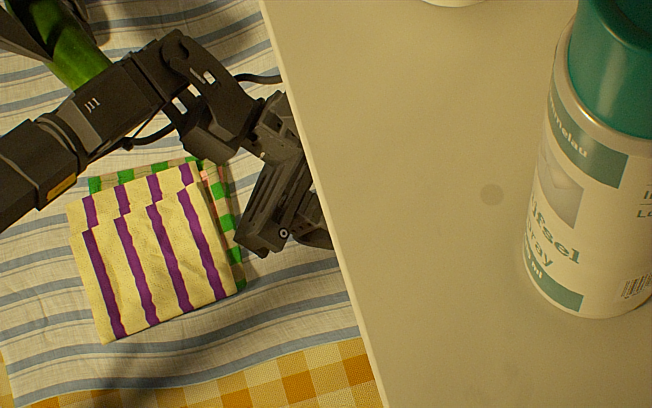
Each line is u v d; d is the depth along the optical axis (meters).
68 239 1.119
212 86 0.903
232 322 1.079
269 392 1.056
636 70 0.351
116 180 1.135
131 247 1.103
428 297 0.531
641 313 0.522
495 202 0.545
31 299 1.100
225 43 1.182
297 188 0.929
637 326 0.520
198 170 1.133
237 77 0.939
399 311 0.530
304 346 1.067
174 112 0.944
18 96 1.177
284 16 0.587
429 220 0.544
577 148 0.402
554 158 0.427
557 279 0.500
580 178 0.417
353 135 0.561
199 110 0.922
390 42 0.578
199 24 1.192
